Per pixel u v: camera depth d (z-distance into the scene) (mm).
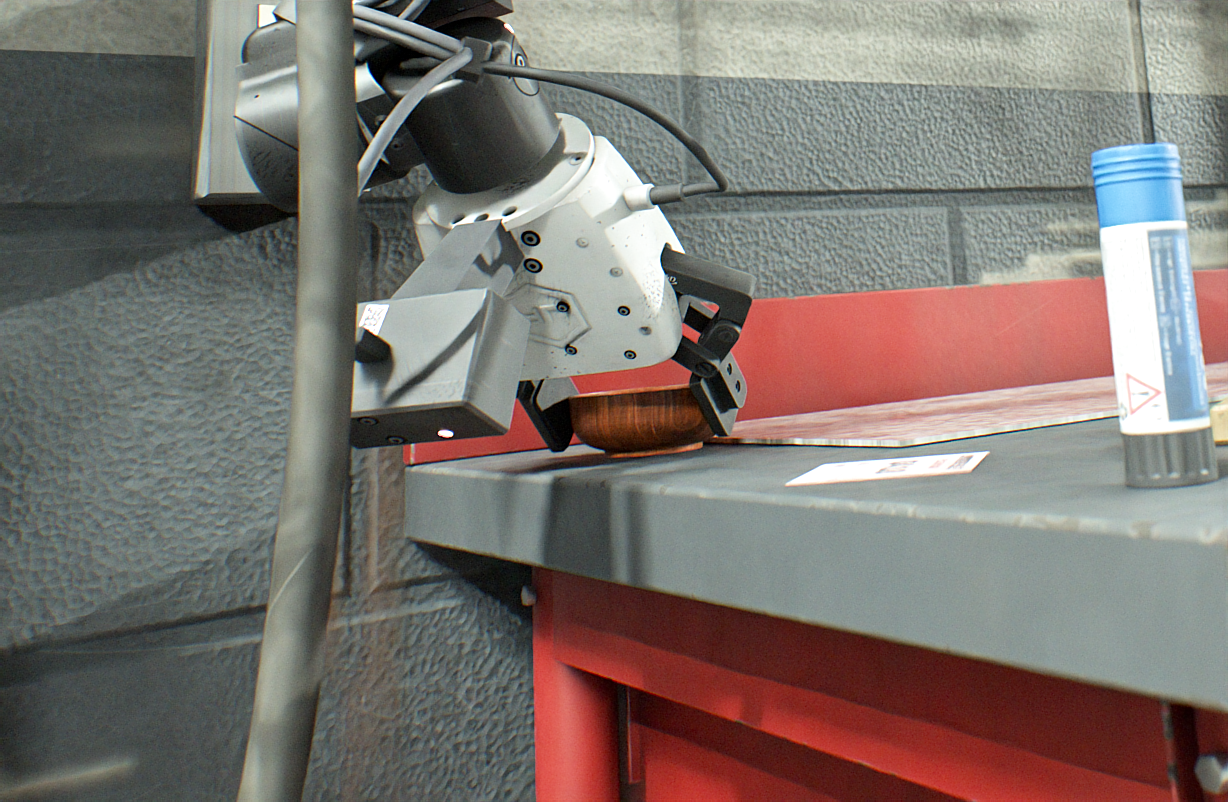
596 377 832
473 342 522
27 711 657
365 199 795
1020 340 1020
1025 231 1065
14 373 683
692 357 657
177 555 705
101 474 694
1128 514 347
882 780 576
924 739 471
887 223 995
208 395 727
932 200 1022
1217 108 1219
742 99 950
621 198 615
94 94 729
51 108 716
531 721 784
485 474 673
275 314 755
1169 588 321
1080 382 982
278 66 584
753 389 889
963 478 461
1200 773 366
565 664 725
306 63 469
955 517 385
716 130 933
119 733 675
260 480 733
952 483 449
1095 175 419
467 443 782
